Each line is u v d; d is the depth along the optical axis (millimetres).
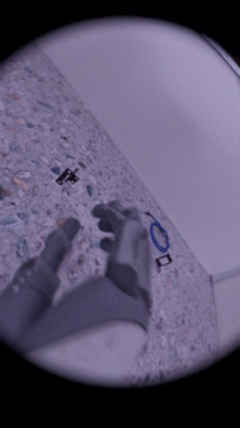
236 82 510
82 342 53
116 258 82
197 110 595
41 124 409
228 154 611
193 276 664
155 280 443
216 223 724
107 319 60
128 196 581
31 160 325
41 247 253
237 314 579
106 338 57
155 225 615
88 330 55
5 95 352
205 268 825
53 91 556
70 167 413
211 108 575
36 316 66
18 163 296
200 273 749
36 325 58
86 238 334
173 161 695
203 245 784
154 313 369
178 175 709
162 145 687
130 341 66
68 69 696
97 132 665
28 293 72
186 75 561
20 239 233
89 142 565
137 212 114
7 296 67
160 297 420
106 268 81
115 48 601
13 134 319
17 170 287
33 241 247
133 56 594
